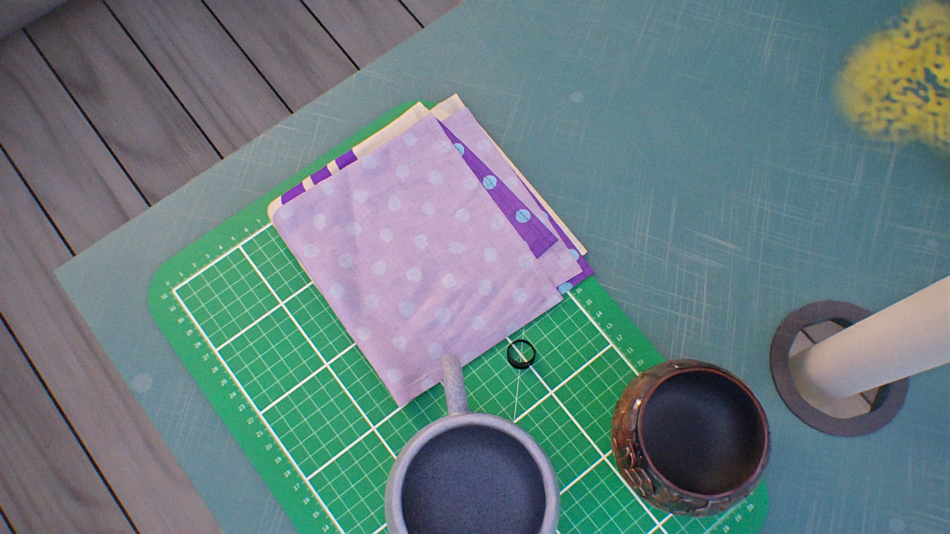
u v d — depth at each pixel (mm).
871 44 576
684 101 560
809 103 561
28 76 1371
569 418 490
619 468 451
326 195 518
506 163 536
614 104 559
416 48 570
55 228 1288
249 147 545
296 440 484
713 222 533
